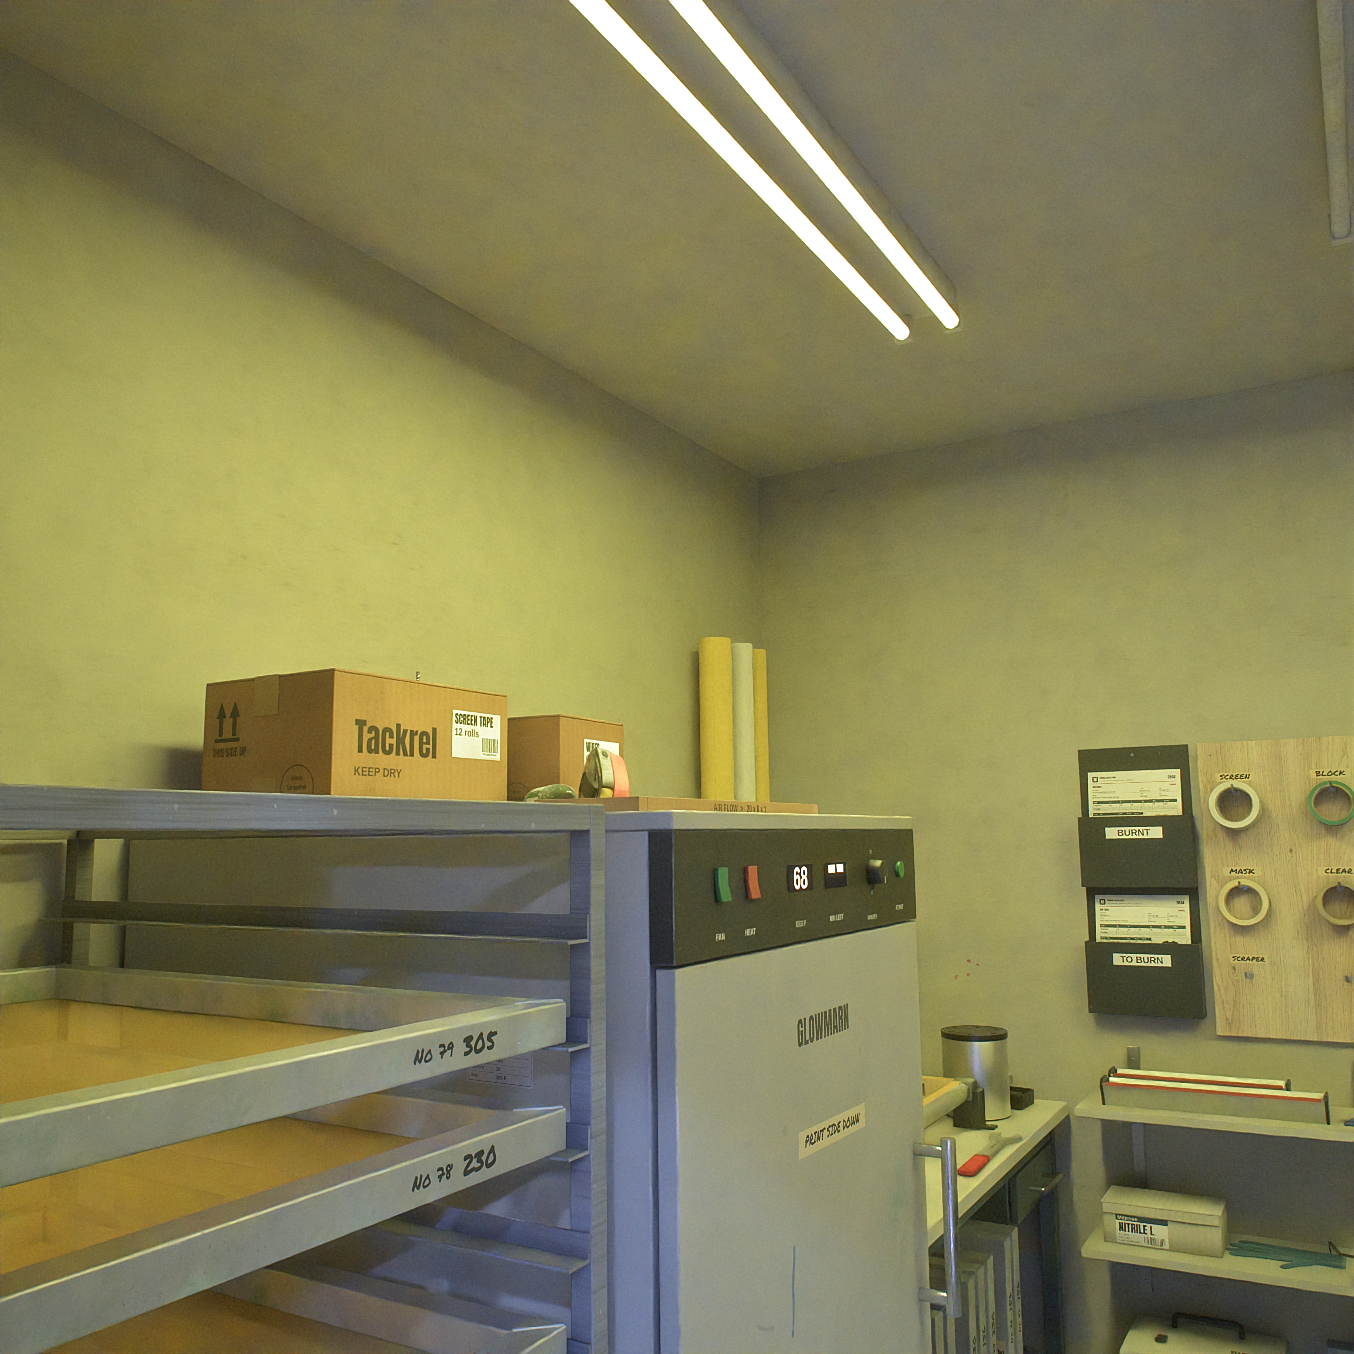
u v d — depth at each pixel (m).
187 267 1.781
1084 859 2.841
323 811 0.819
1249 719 2.740
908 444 3.205
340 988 1.192
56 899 1.521
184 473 1.747
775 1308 1.272
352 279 2.087
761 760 3.120
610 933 1.192
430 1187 0.907
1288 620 2.721
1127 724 2.878
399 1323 1.088
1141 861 2.774
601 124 1.747
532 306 2.345
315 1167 1.007
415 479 2.189
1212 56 1.604
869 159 1.848
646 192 1.935
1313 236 2.098
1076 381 2.771
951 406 2.924
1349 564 2.670
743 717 3.031
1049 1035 2.886
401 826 0.885
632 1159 1.148
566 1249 1.056
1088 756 2.913
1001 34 1.558
